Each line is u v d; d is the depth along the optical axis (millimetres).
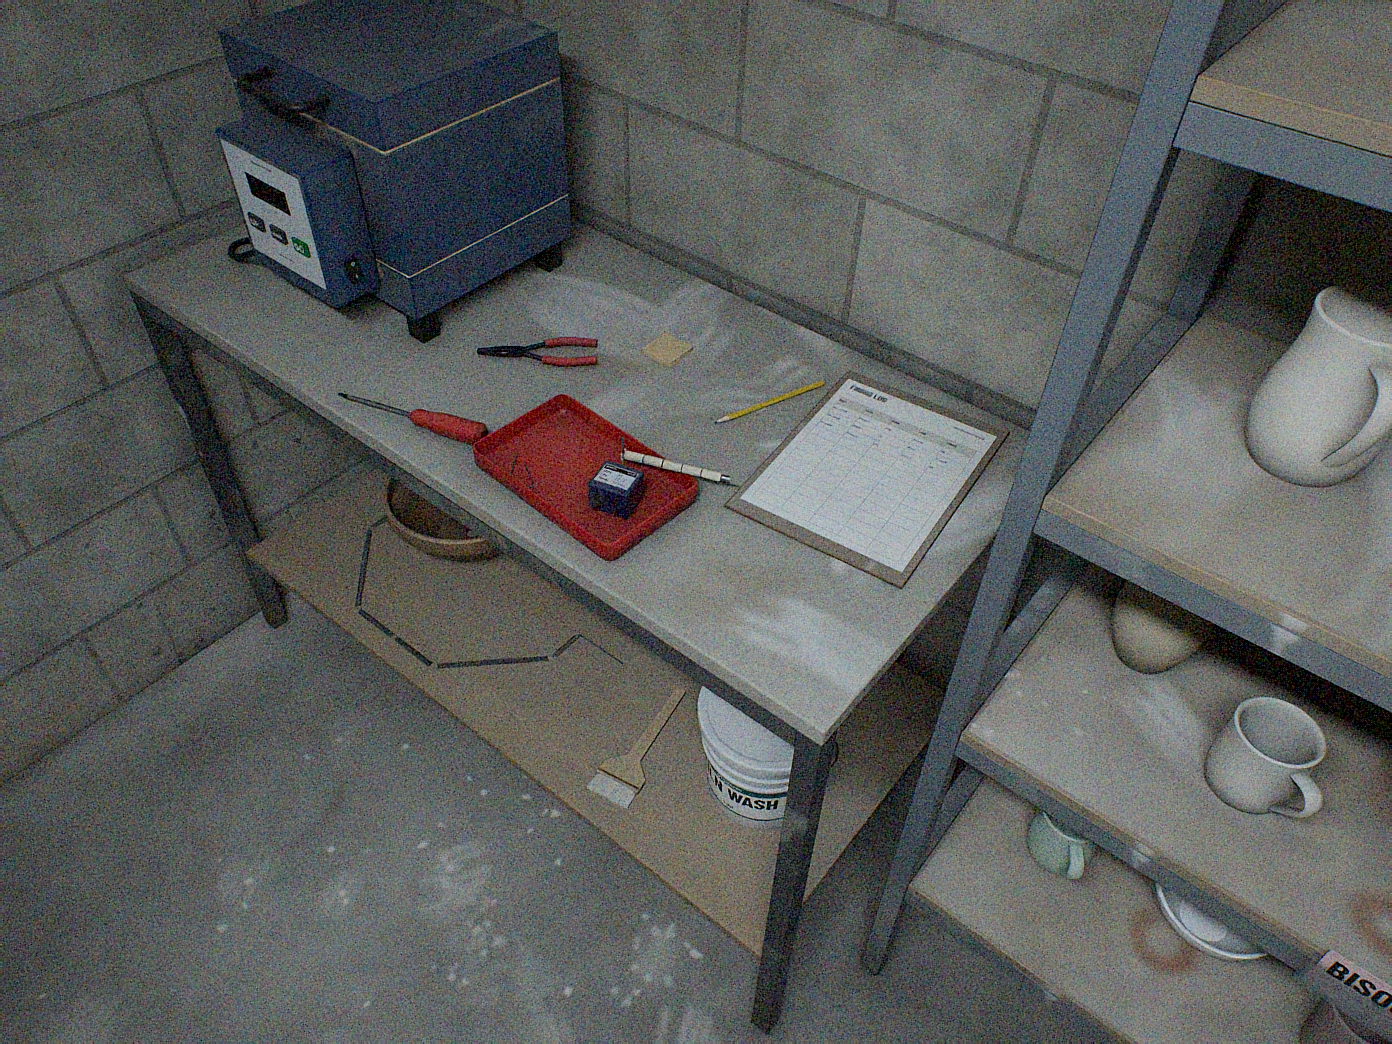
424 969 1636
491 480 1269
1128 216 747
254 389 1859
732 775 1481
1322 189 663
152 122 1516
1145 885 1447
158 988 1608
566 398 1344
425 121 1273
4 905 1693
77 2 1378
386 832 1793
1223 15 655
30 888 1712
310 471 2049
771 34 1303
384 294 1427
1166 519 910
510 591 1886
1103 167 1135
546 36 1362
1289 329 1106
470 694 1728
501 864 1758
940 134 1232
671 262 1633
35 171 1429
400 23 1371
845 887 1748
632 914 1705
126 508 1771
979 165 1222
